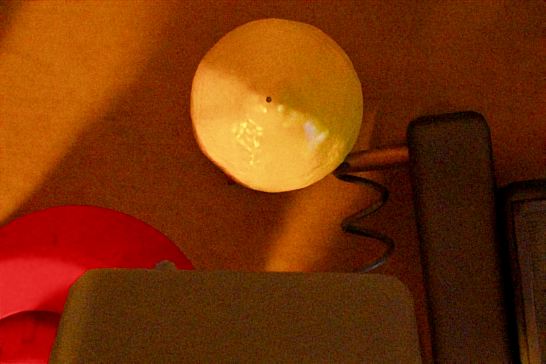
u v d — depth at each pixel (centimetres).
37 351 53.9
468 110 60.6
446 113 60.1
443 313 58.7
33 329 54.7
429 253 58.5
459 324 58.7
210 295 13.4
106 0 61.2
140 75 61.4
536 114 60.5
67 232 60.4
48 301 54.8
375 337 12.8
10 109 62.0
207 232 62.0
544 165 60.7
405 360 12.5
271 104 52.3
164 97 61.5
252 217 61.8
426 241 58.5
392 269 61.6
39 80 61.7
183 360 12.4
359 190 61.3
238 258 62.0
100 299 13.3
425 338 61.9
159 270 13.9
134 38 61.3
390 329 12.9
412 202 61.3
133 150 61.8
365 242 61.6
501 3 60.0
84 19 61.3
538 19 60.0
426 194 58.2
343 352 12.6
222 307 13.2
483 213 58.1
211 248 62.1
